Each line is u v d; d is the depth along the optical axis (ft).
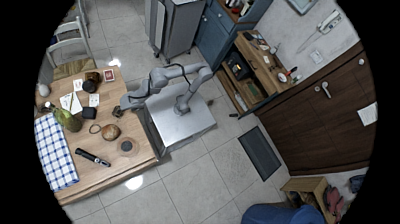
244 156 6.272
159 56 6.767
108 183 2.528
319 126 4.843
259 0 4.260
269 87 4.846
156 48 6.239
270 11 4.821
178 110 3.501
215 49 6.305
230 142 6.305
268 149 6.770
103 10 6.752
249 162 6.243
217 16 5.444
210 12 5.666
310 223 3.408
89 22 6.191
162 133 3.292
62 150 2.336
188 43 6.636
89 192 2.365
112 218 4.049
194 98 3.887
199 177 5.376
